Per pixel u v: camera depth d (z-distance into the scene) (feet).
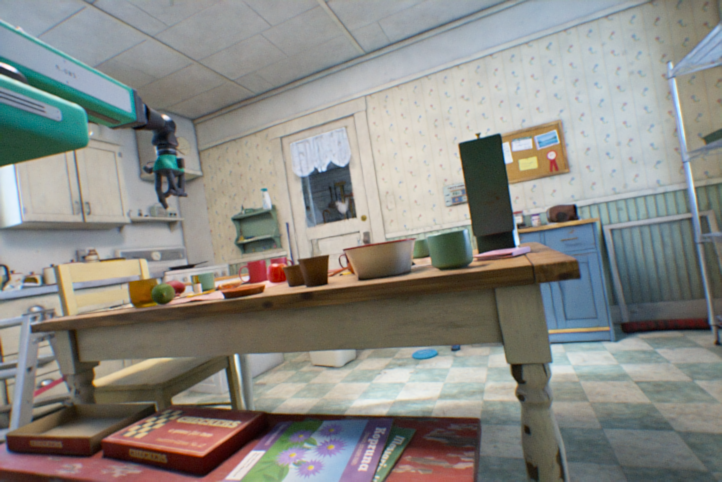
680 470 3.585
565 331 7.739
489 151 2.977
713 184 7.765
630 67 8.252
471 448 2.019
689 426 4.261
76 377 3.830
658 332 7.578
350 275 3.547
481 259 2.773
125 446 2.517
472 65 9.529
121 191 10.609
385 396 6.479
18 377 5.120
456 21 9.572
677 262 7.899
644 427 4.378
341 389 7.145
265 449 2.291
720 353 6.104
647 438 4.161
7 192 8.508
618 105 8.366
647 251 8.133
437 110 9.916
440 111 9.887
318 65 10.778
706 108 7.778
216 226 13.013
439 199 9.991
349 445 2.183
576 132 8.702
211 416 2.767
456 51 9.671
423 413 5.613
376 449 2.093
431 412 5.605
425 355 8.248
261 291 3.040
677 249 8.039
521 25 9.060
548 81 8.882
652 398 5.010
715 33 5.173
